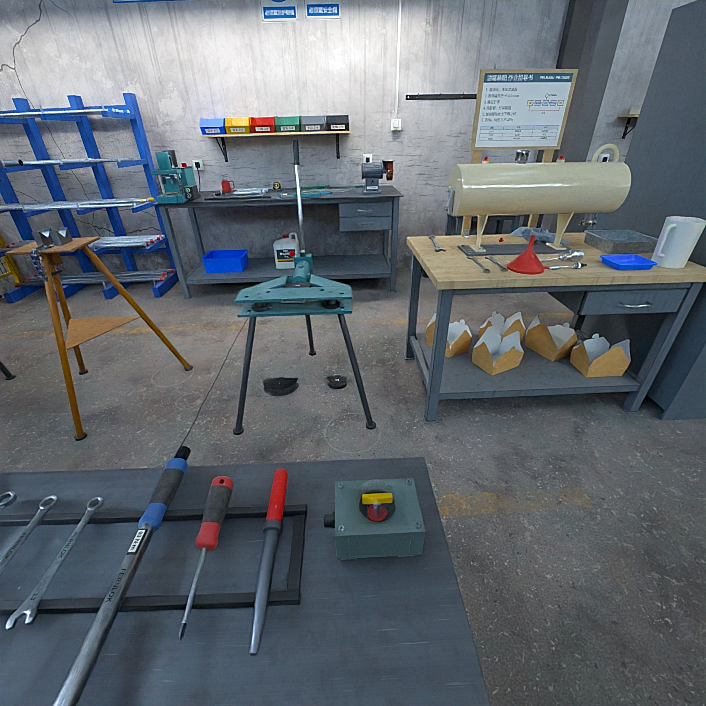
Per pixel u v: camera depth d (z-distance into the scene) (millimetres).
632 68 3068
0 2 2683
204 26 2824
